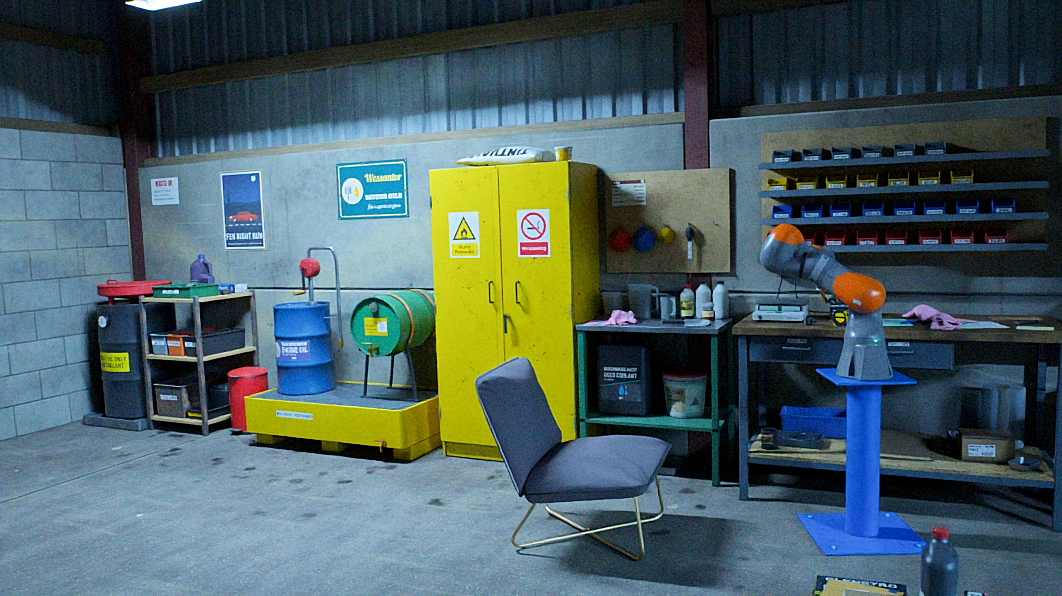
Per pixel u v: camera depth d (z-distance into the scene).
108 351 6.016
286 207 5.977
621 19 4.929
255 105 6.263
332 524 3.966
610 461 3.461
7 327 5.776
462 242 4.846
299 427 5.224
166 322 6.170
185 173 6.365
